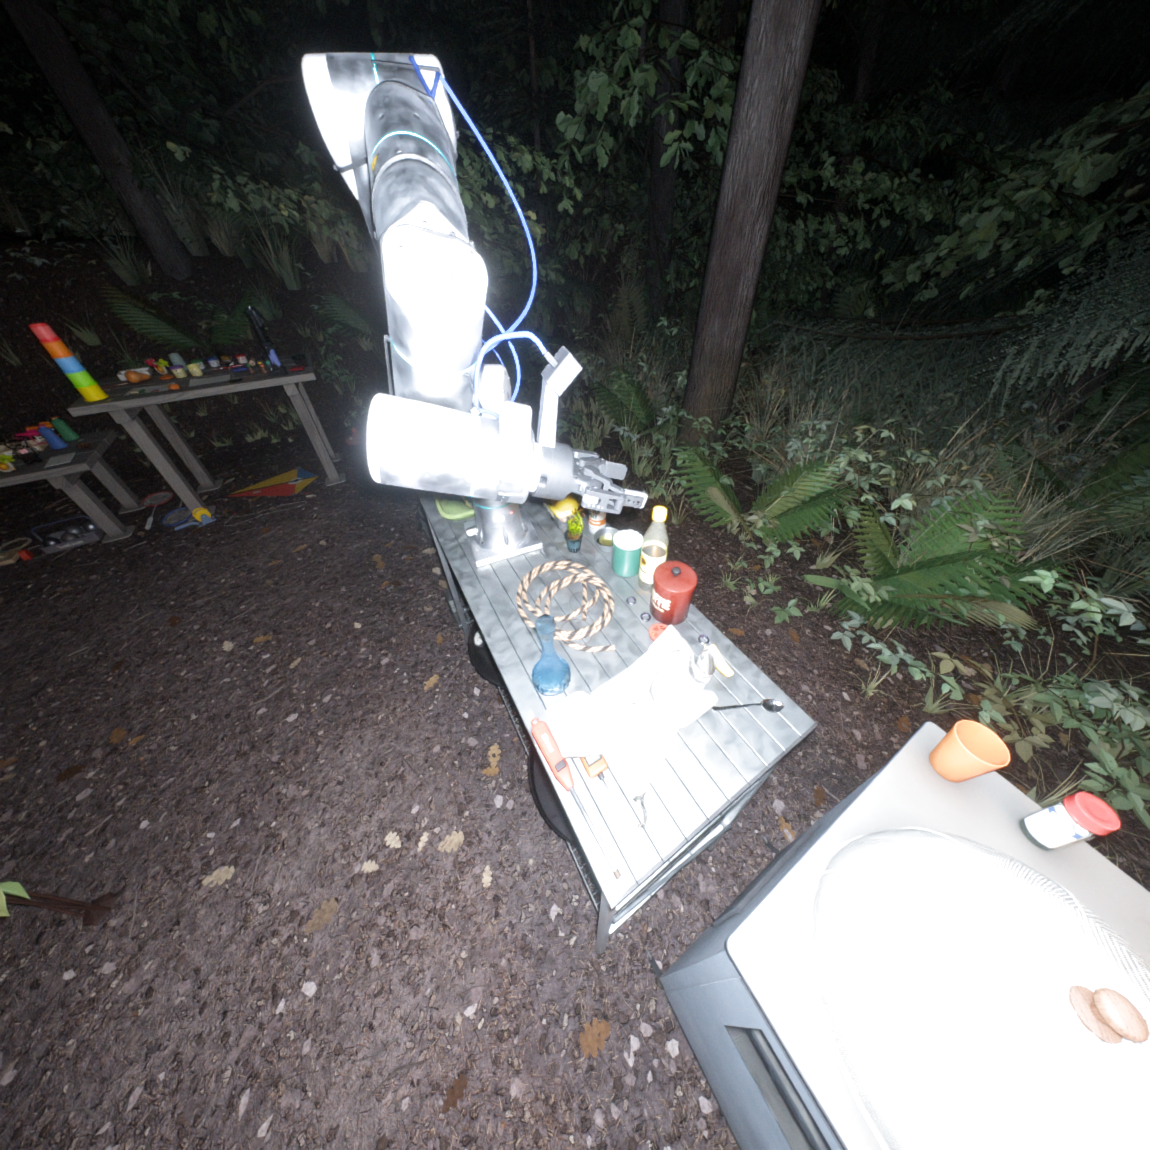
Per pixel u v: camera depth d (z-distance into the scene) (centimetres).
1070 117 367.3
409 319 37.0
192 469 276.4
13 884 84.1
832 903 50.0
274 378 239.1
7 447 224.0
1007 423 268.2
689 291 533.1
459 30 502.1
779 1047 44.7
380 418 40.5
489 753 144.7
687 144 240.8
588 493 49.0
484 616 88.6
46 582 212.9
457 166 321.3
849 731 151.0
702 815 59.2
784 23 165.3
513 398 56.5
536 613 87.9
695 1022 77.0
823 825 84.9
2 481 202.9
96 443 233.8
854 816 57.3
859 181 318.8
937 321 328.9
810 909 49.2
